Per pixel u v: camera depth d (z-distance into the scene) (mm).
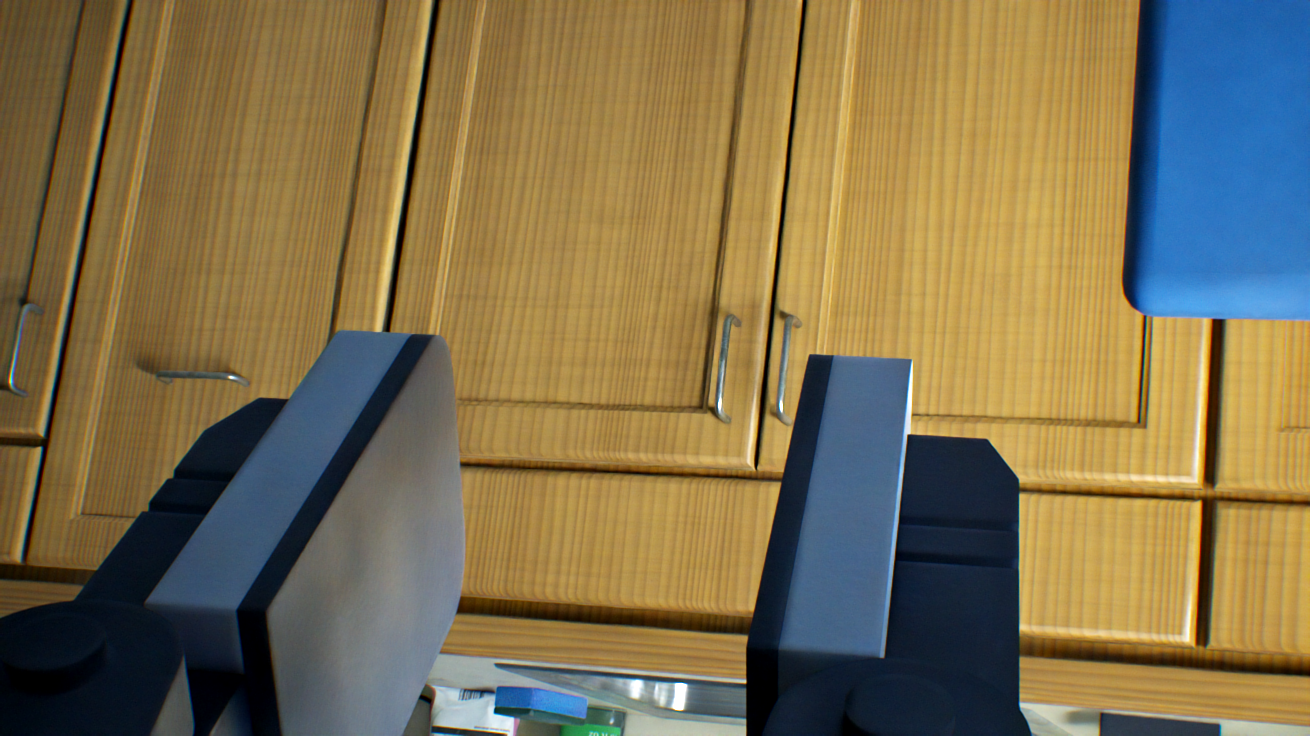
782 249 1961
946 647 106
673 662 1873
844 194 1961
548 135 2092
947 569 113
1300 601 1712
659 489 1940
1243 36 864
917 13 1985
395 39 2180
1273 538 1732
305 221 2167
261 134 2217
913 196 1936
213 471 125
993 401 1856
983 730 91
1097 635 1765
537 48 2124
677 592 1907
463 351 2060
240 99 2239
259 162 2208
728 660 1856
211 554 108
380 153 2148
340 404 124
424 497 133
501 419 2016
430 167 2122
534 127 2100
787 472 115
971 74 1948
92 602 102
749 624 1895
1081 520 1794
